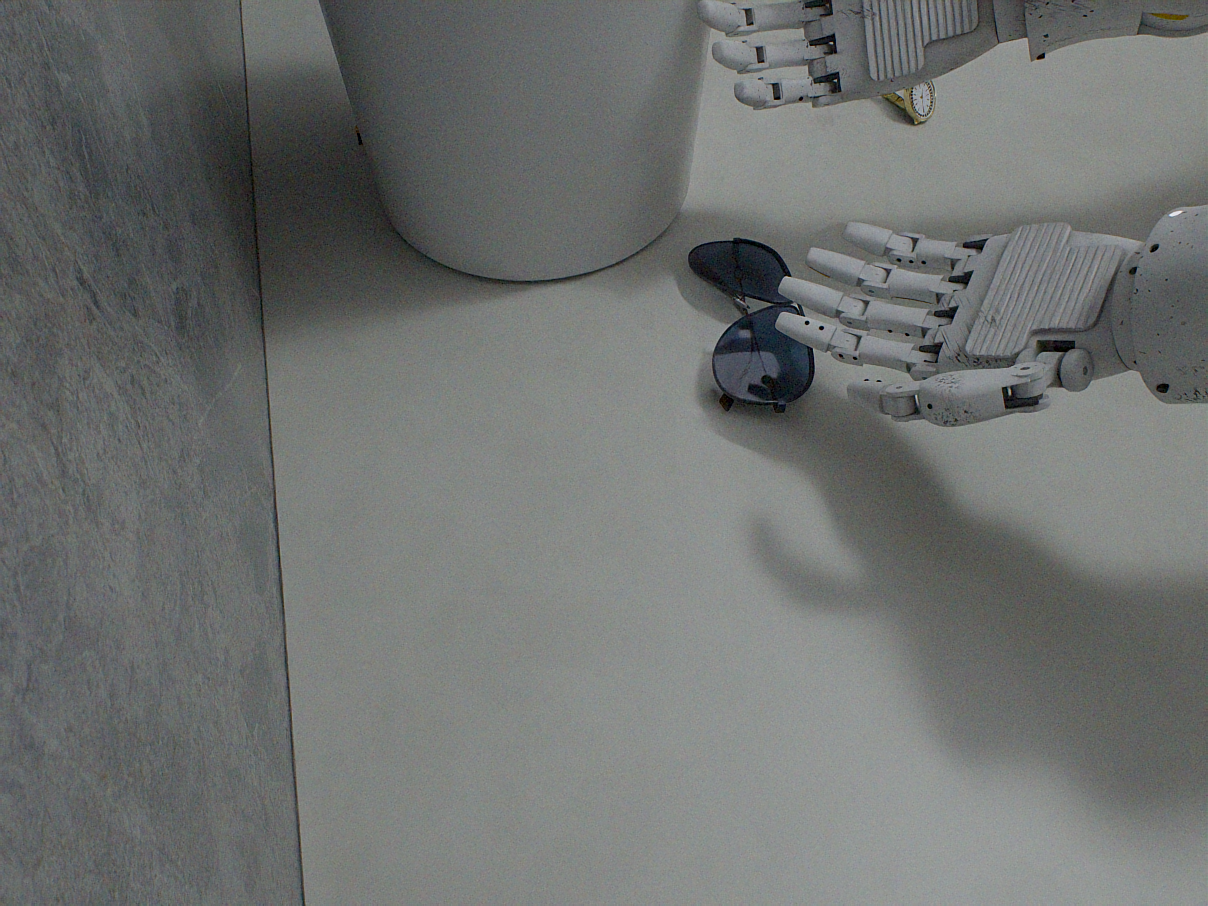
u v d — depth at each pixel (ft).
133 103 1.404
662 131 1.955
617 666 1.623
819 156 2.380
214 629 1.262
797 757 1.531
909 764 1.521
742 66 1.800
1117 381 1.958
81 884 0.761
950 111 2.474
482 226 2.010
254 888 1.203
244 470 1.626
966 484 1.821
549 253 2.064
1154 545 1.740
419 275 2.164
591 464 1.861
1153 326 1.280
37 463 0.839
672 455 1.870
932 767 1.518
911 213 2.256
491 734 1.560
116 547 0.981
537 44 1.668
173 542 1.168
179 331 1.396
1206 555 1.726
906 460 1.855
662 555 1.744
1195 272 1.223
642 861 1.445
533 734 1.559
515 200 1.942
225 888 1.096
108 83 1.298
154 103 1.531
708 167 2.362
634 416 1.926
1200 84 2.523
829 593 1.695
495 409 1.942
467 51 1.680
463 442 1.896
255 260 2.168
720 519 1.785
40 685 0.761
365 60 1.804
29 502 0.808
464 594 1.705
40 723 0.749
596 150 1.881
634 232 2.116
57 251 0.988
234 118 2.287
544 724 1.568
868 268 1.737
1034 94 2.510
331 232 2.250
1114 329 1.365
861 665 1.617
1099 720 1.557
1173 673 1.601
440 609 1.689
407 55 1.725
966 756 1.527
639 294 2.119
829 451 1.870
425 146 1.886
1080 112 2.463
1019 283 1.512
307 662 1.636
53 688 0.782
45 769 0.741
